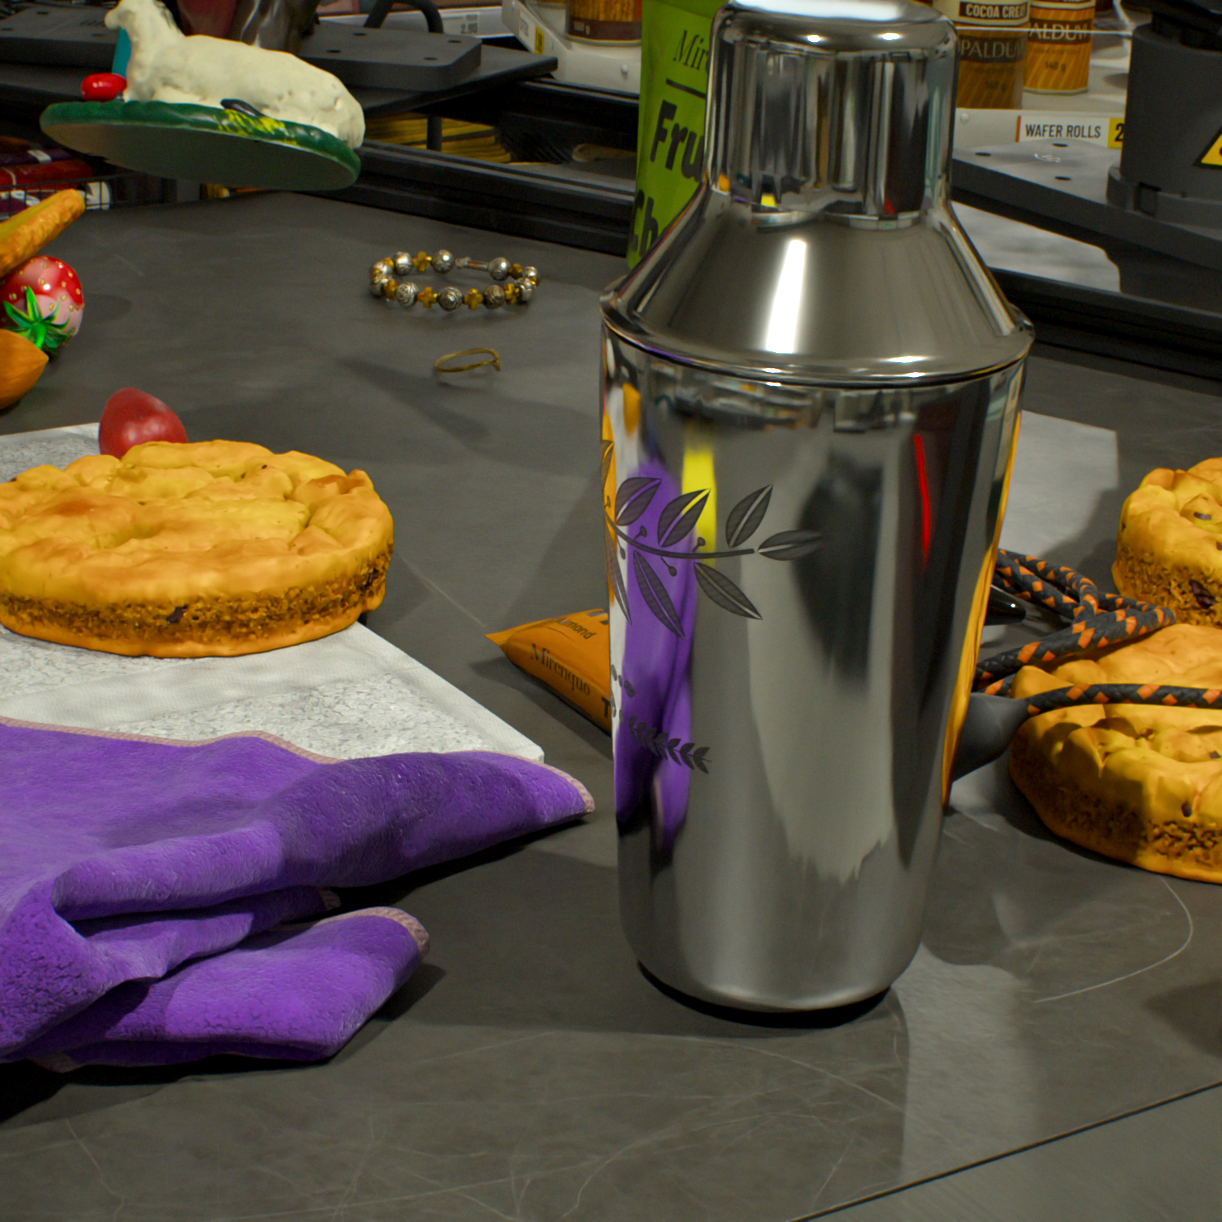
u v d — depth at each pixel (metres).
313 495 0.742
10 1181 0.494
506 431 0.877
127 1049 0.526
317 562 0.701
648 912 0.556
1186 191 1.003
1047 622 0.756
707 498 0.512
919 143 0.505
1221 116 0.991
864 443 0.503
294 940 0.560
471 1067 0.538
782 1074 0.541
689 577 0.520
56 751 0.638
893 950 0.555
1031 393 0.940
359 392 0.906
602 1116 0.525
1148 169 1.010
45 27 1.236
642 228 0.835
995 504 0.527
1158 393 0.948
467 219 1.097
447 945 0.581
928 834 0.550
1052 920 0.603
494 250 1.069
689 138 0.815
